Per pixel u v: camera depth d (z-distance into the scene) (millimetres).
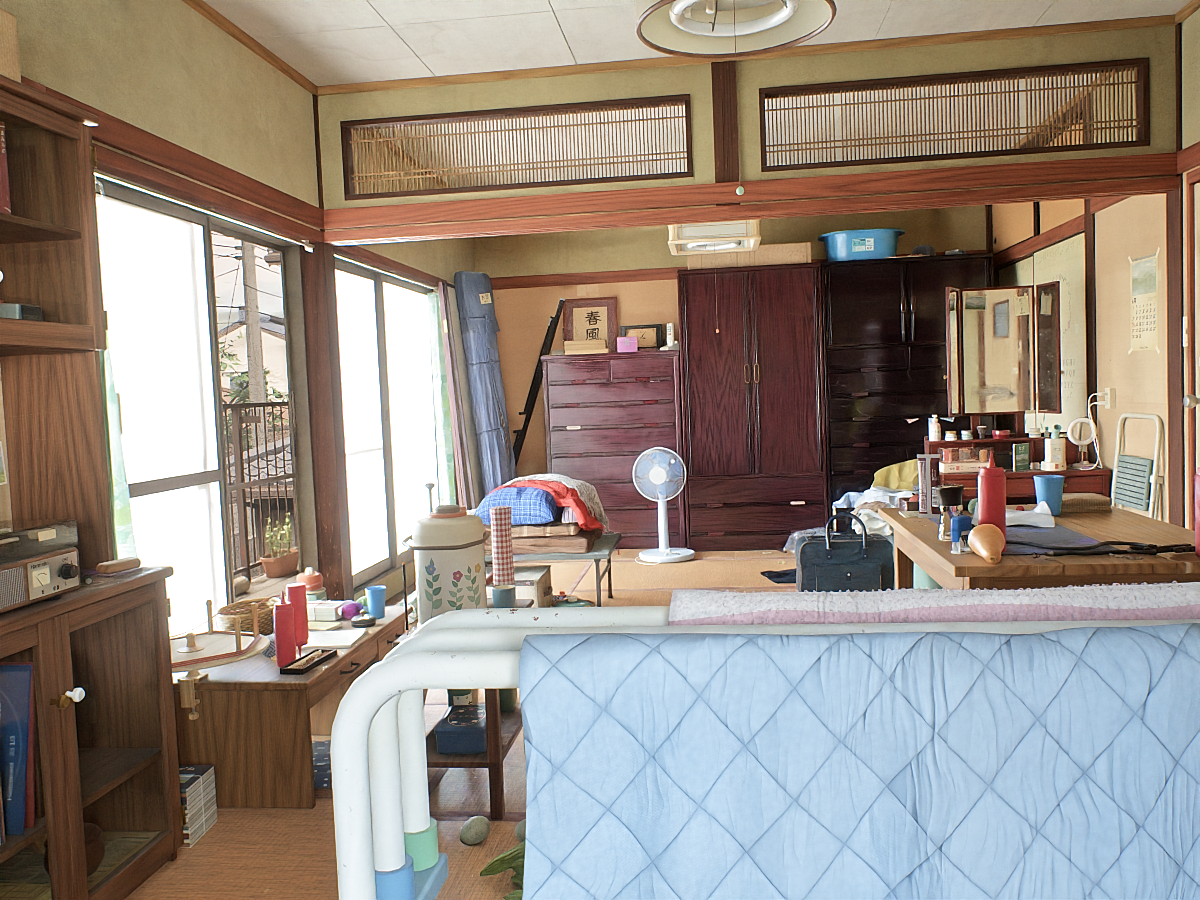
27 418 2268
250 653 2497
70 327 2128
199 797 2412
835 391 6138
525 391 6974
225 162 3430
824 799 444
